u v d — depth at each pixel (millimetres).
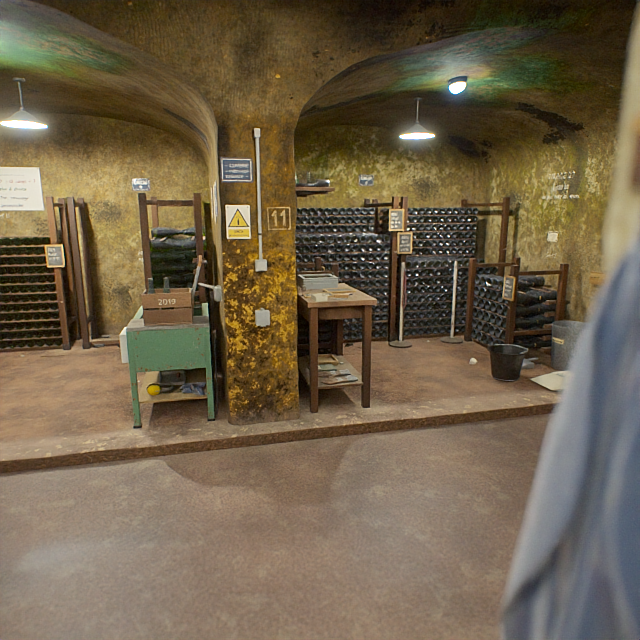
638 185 689
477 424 3674
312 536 2410
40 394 4076
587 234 4780
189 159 5839
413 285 5672
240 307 3298
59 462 3070
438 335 5906
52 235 5115
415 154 6465
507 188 5980
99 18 2521
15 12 2612
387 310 5647
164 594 2047
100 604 1995
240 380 3408
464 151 6505
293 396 3528
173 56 2726
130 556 2274
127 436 3305
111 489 2826
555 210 5188
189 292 3360
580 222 4859
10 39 3110
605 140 4461
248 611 1958
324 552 2296
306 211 5719
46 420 3564
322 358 4315
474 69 3792
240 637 1838
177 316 3370
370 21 2757
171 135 5750
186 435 3316
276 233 3253
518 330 5031
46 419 3581
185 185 5894
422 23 2807
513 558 2252
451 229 6189
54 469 3047
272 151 3142
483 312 5398
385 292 5613
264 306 3335
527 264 5689
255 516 2569
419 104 5075
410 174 6505
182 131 5204
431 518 2548
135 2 2480
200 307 4180
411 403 3858
